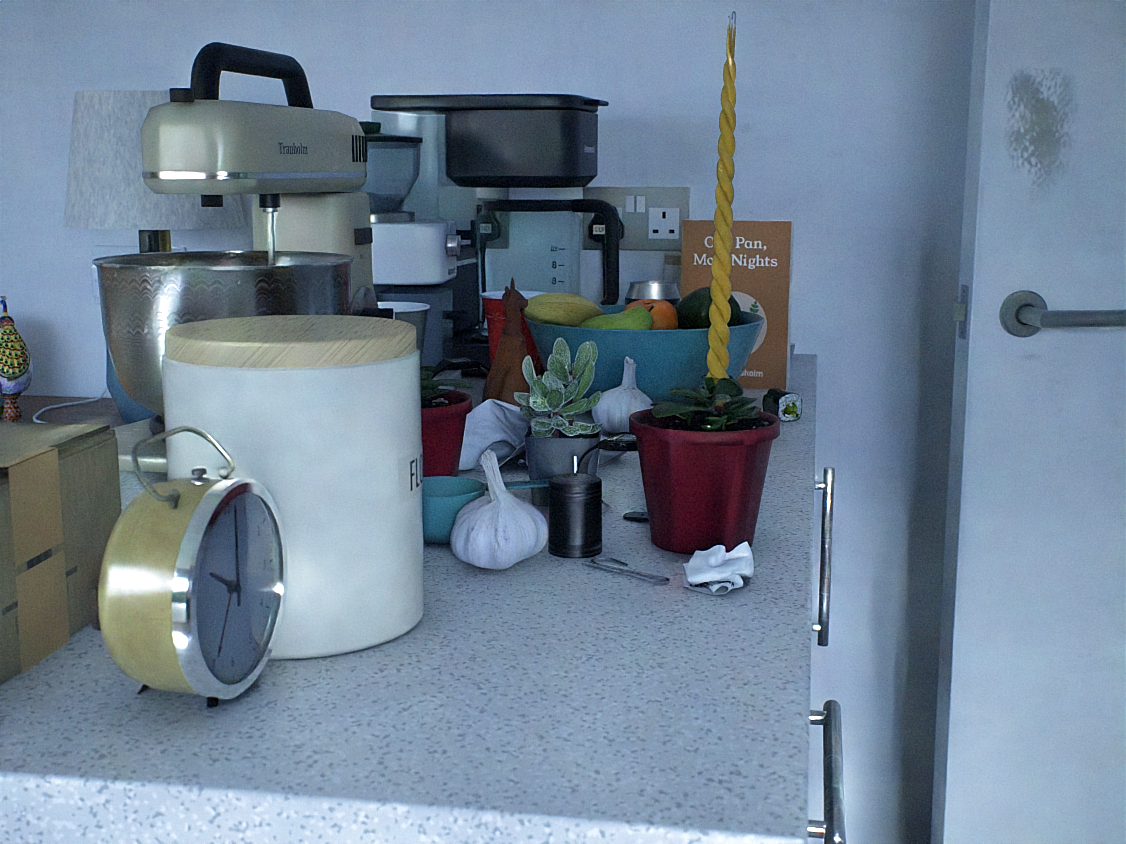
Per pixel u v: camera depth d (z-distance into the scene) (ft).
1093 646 5.265
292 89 4.086
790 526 3.191
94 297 6.605
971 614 5.203
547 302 4.465
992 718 5.286
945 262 5.975
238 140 3.484
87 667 2.292
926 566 6.226
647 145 6.115
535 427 3.298
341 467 2.281
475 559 2.793
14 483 2.222
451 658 2.331
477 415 3.767
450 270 4.984
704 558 2.715
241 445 2.249
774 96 5.980
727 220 4.080
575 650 2.370
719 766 1.915
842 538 6.272
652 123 6.094
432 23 6.191
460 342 5.478
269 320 2.542
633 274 6.229
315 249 4.129
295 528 2.272
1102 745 5.343
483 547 2.780
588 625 2.499
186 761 1.931
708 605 2.615
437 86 6.237
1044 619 5.230
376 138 4.759
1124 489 5.161
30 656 2.288
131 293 3.470
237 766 1.914
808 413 4.657
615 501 3.426
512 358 4.347
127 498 3.133
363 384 2.282
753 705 2.131
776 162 6.028
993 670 5.251
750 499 2.948
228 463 2.212
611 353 4.375
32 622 2.291
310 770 1.901
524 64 6.149
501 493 2.807
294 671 2.272
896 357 6.084
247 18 6.340
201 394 2.261
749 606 2.609
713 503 2.910
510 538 2.773
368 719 2.075
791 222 5.019
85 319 6.754
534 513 2.856
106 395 6.806
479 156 5.248
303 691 2.185
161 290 3.431
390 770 1.900
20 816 1.903
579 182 5.402
